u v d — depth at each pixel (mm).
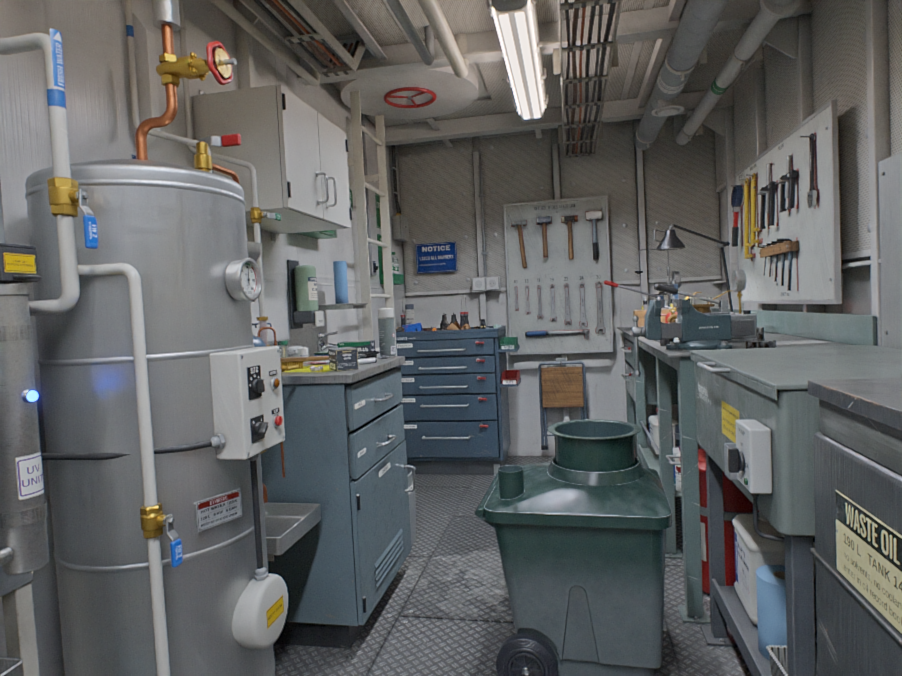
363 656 1838
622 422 1830
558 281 3972
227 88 2100
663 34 2393
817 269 2121
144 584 1118
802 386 1086
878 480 802
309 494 1858
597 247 3873
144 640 1121
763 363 1424
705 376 1689
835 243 1971
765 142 2819
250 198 1868
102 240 1085
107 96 1541
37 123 1331
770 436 1140
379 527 2032
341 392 1820
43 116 1347
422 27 2451
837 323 2020
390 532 2149
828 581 976
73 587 1133
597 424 1880
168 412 1129
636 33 2372
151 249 1112
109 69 1551
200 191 1175
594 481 1639
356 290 3278
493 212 4107
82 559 1118
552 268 3975
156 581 1079
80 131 1449
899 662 765
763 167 2650
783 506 1111
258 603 1225
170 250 1130
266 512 1842
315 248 2783
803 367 1314
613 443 1655
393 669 1763
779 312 2576
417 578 2354
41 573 1294
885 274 1722
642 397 3280
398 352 3773
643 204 3872
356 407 1860
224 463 1209
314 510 1756
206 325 1181
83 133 1458
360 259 2958
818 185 2083
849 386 930
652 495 1601
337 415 1826
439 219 4184
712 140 3807
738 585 1727
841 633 934
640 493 1602
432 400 3745
